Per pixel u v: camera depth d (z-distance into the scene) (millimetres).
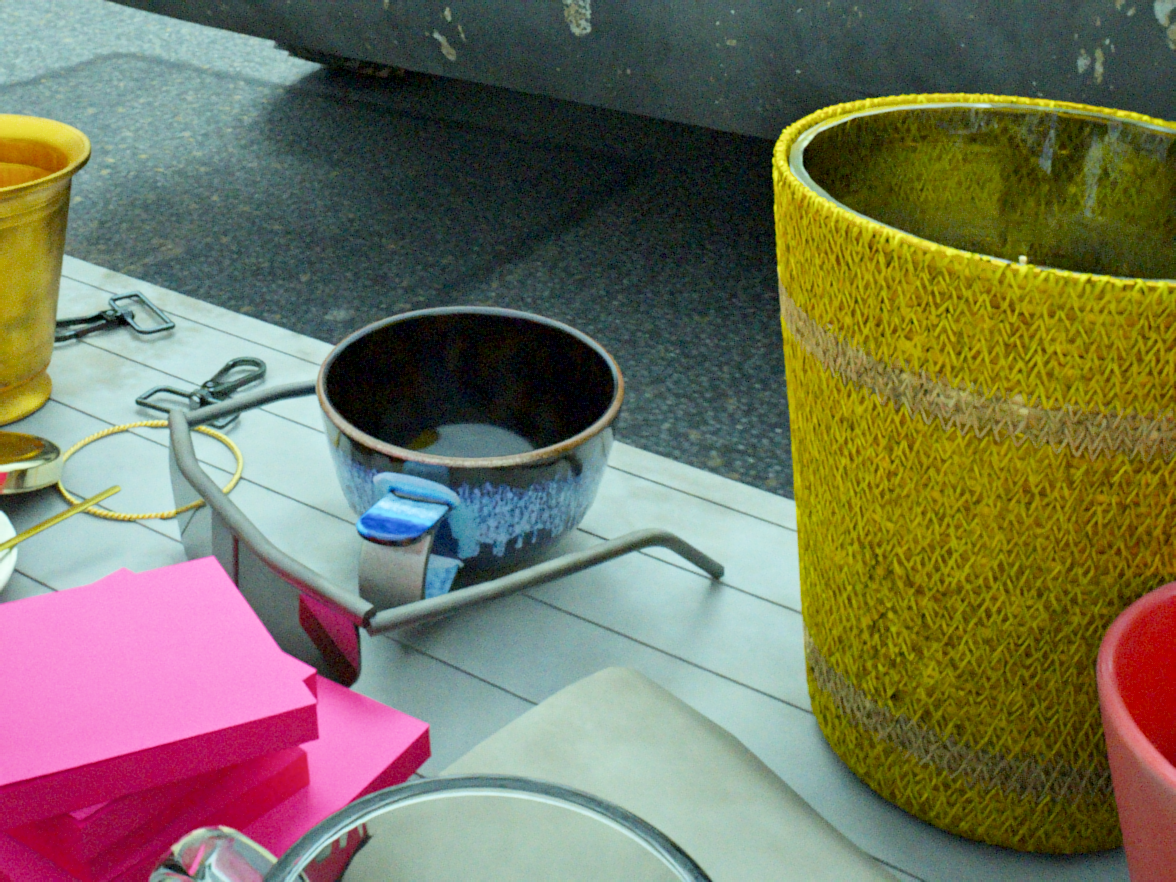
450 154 2487
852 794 440
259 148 2497
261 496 583
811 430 425
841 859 381
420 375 588
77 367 681
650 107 1595
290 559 466
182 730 370
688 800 396
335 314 1905
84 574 534
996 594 391
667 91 1560
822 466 423
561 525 518
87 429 629
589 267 2059
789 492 1531
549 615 517
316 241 2128
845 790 441
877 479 402
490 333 589
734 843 382
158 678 391
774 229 2202
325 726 433
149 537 556
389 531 471
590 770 406
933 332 376
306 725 381
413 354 587
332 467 604
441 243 2129
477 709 471
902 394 388
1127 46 1311
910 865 413
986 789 411
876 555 410
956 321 373
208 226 2173
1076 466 371
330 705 442
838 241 393
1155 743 368
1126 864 416
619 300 1960
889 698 419
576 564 481
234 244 2112
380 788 416
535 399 584
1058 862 417
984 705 402
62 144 654
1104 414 365
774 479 1554
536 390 584
